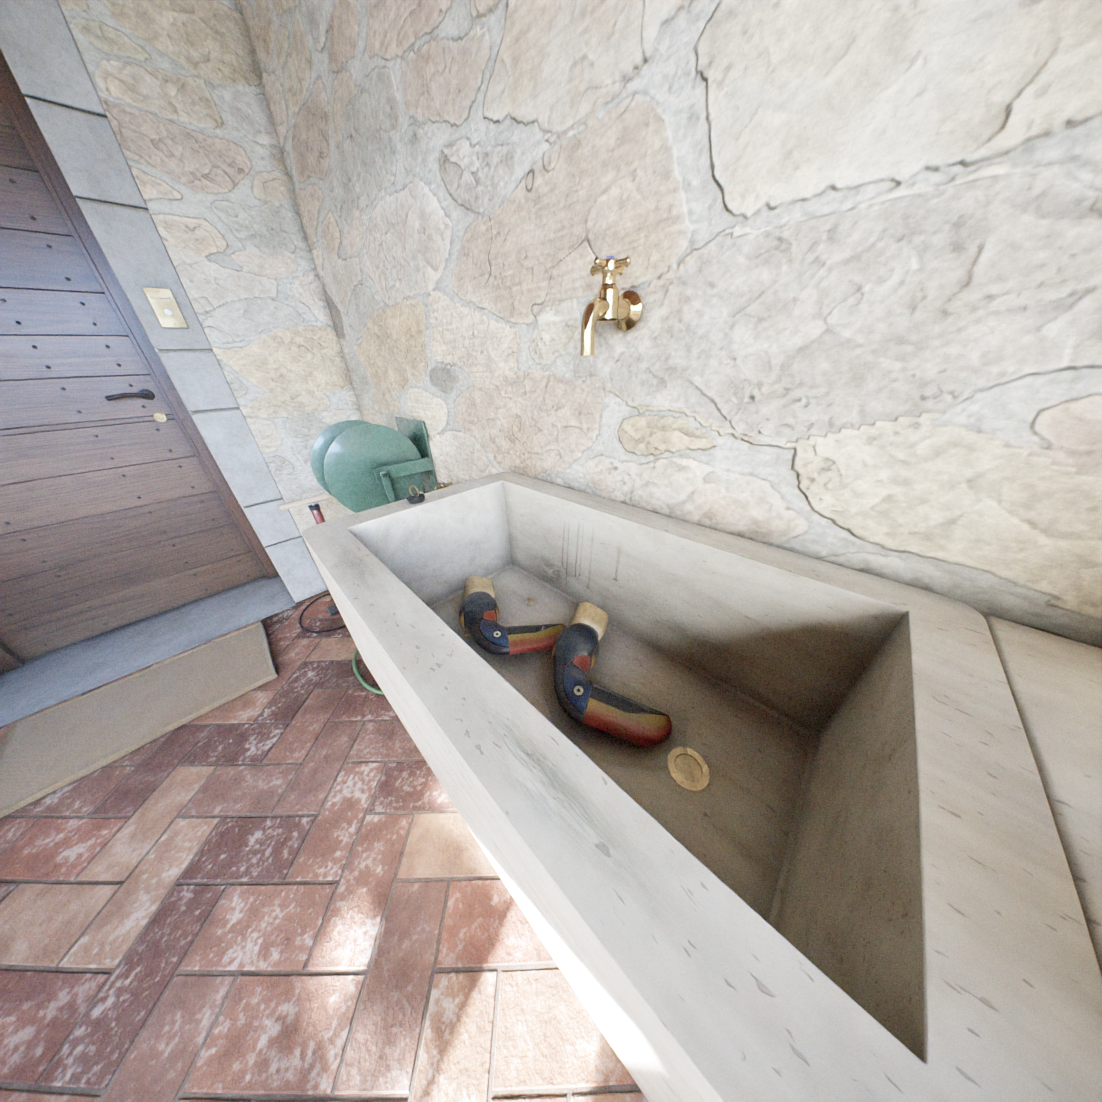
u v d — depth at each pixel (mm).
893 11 261
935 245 297
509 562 944
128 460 1399
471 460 1039
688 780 442
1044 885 161
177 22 914
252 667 1303
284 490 1506
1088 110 224
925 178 286
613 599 698
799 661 464
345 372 1530
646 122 412
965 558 361
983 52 241
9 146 987
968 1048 121
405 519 666
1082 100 222
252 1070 530
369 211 925
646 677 594
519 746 236
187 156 1014
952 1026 126
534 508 772
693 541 511
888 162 296
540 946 657
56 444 1248
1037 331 275
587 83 435
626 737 472
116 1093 504
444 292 827
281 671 1307
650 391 546
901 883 180
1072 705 253
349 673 1293
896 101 278
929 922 153
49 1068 521
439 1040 559
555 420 721
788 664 477
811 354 390
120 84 886
